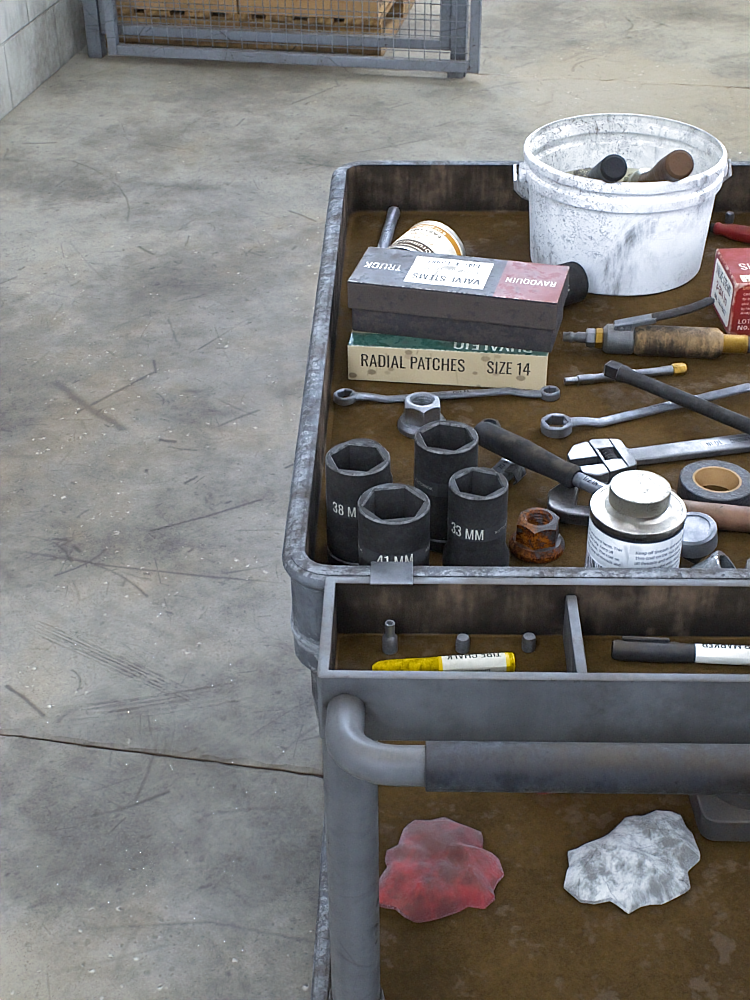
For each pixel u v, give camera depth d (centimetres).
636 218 158.3
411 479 133.7
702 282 167.3
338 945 138.4
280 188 396.9
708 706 101.9
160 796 209.1
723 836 175.4
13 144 426.1
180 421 295.4
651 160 175.1
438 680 101.2
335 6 480.7
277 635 238.9
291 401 301.7
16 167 411.0
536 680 101.0
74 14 490.9
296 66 484.2
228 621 242.0
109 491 274.4
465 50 468.8
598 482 126.4
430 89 464.0
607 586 109.9
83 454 285.3
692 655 109.0
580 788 95.3
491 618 111.8
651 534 112.9
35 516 267.8
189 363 315.5
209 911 191.8
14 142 427.4
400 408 144.3
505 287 144.5
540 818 179.4
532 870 172.5
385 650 110.8
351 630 112.8
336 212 168.4
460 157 415.0
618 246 160.5
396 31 513.0
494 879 170.1
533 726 103.4
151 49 482.5
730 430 140.4
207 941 187.8
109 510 269.2
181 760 215.2
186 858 199.4
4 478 278.4
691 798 180.4
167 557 257.0
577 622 107.6
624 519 114.1
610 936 164.5
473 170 181.0
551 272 147.3
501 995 158.0
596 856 170.5
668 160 152.9
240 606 245.3
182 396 303.8
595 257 162.0
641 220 158.4
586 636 112.4
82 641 238.0
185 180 402.1
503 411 143.7
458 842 171.7
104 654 235.2
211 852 200.3
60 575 252.8
